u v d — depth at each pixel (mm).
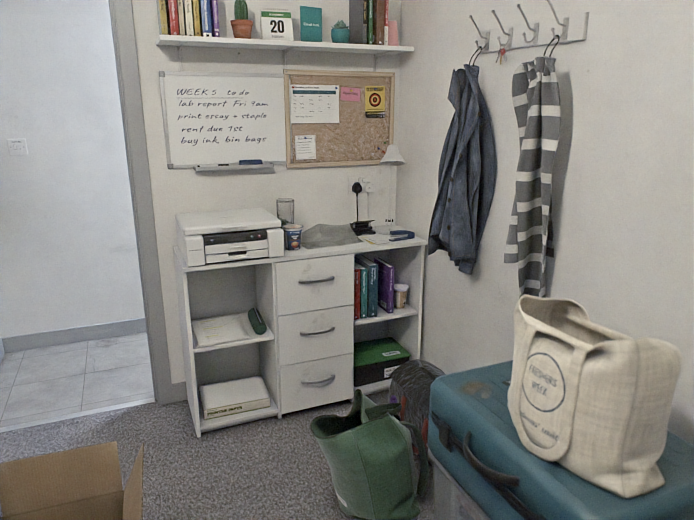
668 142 1369
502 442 1260
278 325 2286
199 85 2248
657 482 1095
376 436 1784
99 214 3083
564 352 1129
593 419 1072
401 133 2646
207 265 2095
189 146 2297
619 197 1522
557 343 1163
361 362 2595
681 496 1089
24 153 2849
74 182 2988
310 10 2247
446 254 2390
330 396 2491
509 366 1607
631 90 1450
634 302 1515
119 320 3287
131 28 2089
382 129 2633
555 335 1142
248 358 2648
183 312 2232
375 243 2409
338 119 2523
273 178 2490
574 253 1700
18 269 2992
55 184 2954
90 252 3118
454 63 2177
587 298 1671
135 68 2131
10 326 3053
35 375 2820
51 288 3086
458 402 1424
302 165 2512
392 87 2589
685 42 1300
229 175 2406
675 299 1399
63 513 1509
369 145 2628
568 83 1646
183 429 2361
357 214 2685
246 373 2665
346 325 2423
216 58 2255
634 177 1471
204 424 2302
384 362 2636
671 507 1072
